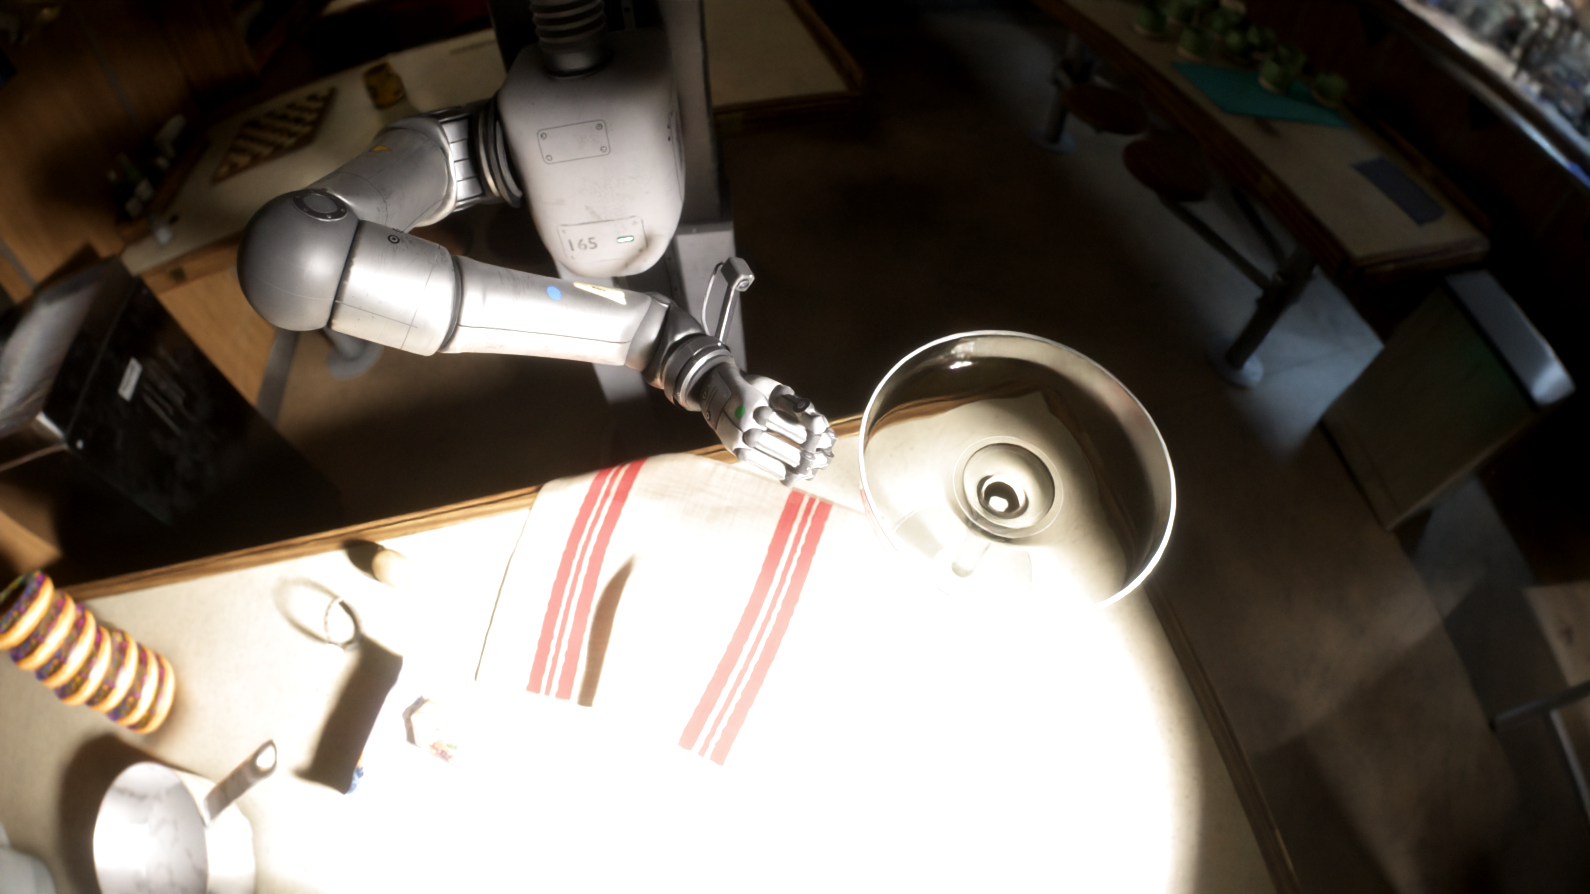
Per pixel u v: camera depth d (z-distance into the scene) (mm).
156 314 822
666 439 1256
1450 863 936
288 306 312
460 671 578
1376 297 2093
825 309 1903
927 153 2409
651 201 607
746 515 693
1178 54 1507
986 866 493
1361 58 2498
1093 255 2098
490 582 636
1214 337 1885
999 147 2465
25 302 665
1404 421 1393
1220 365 1817
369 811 483
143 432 760
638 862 488
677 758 546
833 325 1867
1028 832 510
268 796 470
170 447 826
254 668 547
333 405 1657
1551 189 1700
